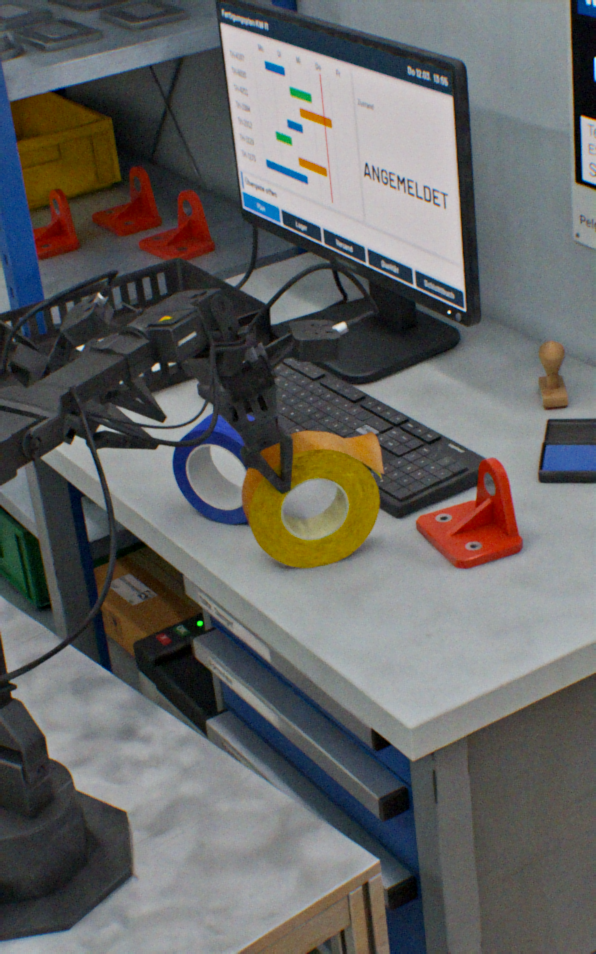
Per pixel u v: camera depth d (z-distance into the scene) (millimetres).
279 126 2370
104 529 2769
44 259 2805
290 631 1805
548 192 2235
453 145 2043
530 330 2369
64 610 2603
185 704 2524
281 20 2275
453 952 1868
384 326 2408
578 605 1794
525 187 2273
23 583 3336
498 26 2209
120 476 2136
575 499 1981
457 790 1782
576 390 2218
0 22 2634
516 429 2142
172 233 2816
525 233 2306
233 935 1587
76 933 1609
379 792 1853
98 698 1930
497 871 1934
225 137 2920
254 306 2417
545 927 2015
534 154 2234
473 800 1872
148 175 3118
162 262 2562
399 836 1912
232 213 2905
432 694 1685
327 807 2030
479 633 1768
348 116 2215
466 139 2033
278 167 2410
